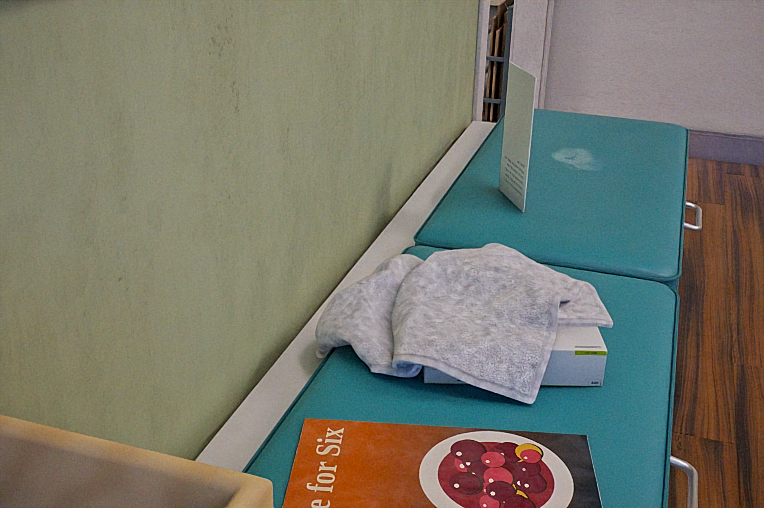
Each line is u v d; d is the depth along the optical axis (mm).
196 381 915
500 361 915
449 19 1697
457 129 1910
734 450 1608
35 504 386
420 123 1609
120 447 363
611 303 1111
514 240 1282
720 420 1689
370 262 1322
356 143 1285
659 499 803
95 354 733
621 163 1589
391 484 792
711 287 2184
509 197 1419
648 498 795
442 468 813
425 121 1641
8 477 384
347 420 883
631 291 1141
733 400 1750
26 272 635
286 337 1138
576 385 942
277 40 977
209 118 857
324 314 1040
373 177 1388
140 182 758
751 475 1546
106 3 676
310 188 1139
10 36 584
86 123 675
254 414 976
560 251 1256
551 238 1286
